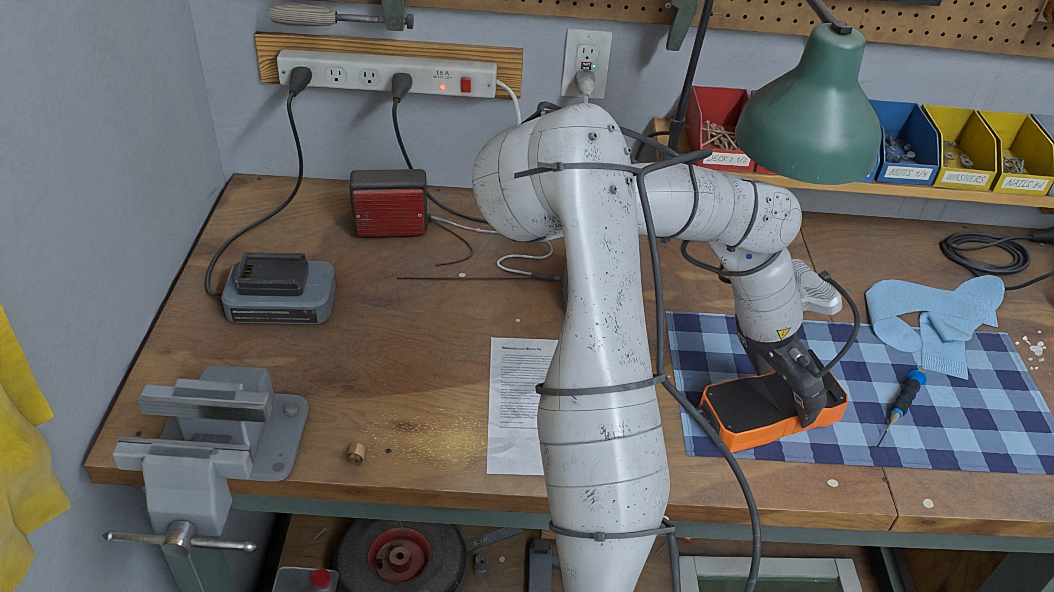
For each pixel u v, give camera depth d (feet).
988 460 3.569
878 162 4.093
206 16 4.208
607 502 1.896
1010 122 4.396
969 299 4.365
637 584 5.561
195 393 3.059
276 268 3.942
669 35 3.998
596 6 4.039
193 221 4.450
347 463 3.369
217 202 4.792
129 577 3.904
